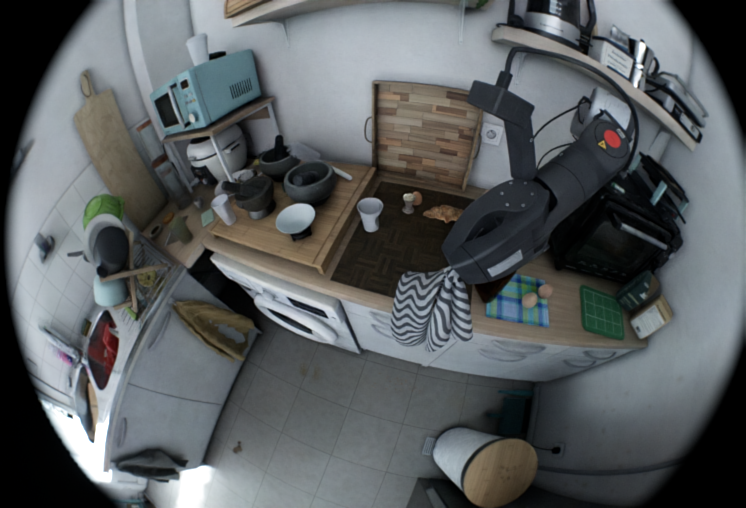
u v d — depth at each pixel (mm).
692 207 234
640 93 221
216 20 504
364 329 850
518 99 129
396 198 842
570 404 671
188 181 981
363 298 582
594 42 239
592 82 400
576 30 235
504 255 203
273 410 1024
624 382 409
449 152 804
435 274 287
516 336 500
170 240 723
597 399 514
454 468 546
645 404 242
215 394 876
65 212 276
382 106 750
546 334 484
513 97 128
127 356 385
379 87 700
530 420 908
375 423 1015
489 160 799
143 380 442
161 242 716
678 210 286
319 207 741
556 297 554
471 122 694
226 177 929
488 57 512
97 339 407
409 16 477
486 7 353
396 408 1074
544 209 174
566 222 567
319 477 765
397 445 922
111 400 240
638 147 441
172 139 649
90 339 360
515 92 566
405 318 339
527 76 506
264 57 673
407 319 334
